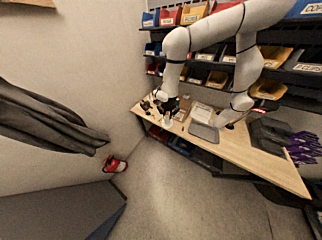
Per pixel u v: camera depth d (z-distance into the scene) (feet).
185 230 2.570
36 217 1.154
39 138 0.939
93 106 1.786
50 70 1.082
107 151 2.754
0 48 0.760
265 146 1.672
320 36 1.076
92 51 1.396
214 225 2.617
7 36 0.766
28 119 0.786
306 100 1.509
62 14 0.987
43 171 1.426
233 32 0.660
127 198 3.146
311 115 1.691
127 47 1.933
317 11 0.795
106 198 2.413
